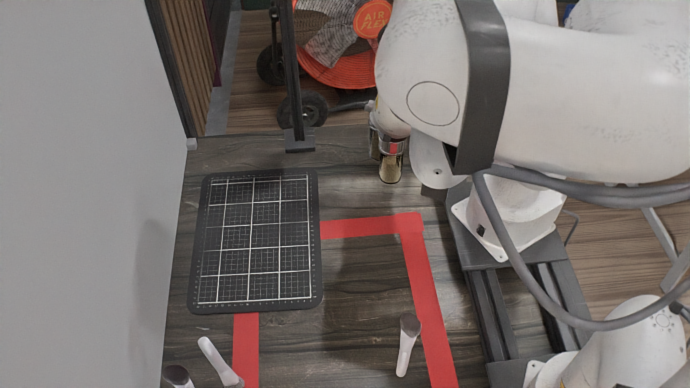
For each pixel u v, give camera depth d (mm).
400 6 265
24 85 432
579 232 1829
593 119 221
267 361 763
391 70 248
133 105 730
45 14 472
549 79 219
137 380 651
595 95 215
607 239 1808
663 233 1652
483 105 229
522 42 220
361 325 800
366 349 775
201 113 1930
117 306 615
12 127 410
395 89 252
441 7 238
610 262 1747
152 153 808
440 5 239
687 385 286
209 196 960
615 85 212
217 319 806
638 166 230
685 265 1553
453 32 230
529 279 271
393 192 966
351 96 2233
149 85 811
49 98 479
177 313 812
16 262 403
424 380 743
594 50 215
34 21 450
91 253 556
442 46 231
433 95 243
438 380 743
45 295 446
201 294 831
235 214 933
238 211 937
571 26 268
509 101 231
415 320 615
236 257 876
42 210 455
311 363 761
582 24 257
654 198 247
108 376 563
